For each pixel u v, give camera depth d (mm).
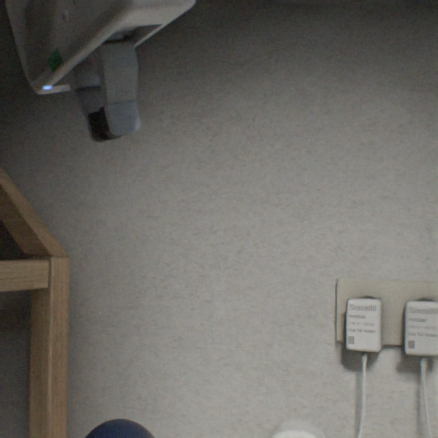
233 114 773
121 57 285
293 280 721
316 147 719
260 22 764
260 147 752
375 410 666
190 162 797
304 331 710
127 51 287
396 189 673
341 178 703
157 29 268
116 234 844
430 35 666
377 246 678
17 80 956
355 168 696
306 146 725
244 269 751
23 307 916
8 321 929
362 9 704
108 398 832
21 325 916
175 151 809
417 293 643
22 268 768
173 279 797
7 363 925
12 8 355
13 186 904
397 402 655
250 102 763
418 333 608
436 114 658
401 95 677
